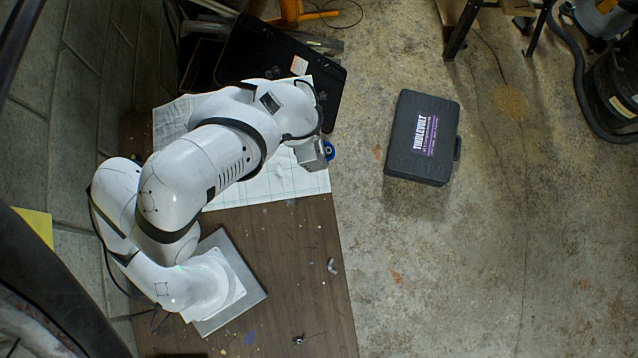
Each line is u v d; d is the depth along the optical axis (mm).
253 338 814
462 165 1739
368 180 1722
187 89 1575
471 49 1892
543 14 1565
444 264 1631
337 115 1795
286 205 887
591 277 1598
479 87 1837
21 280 141
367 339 1555
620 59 1457
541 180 1721
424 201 1699
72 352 165
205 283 667
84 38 761
